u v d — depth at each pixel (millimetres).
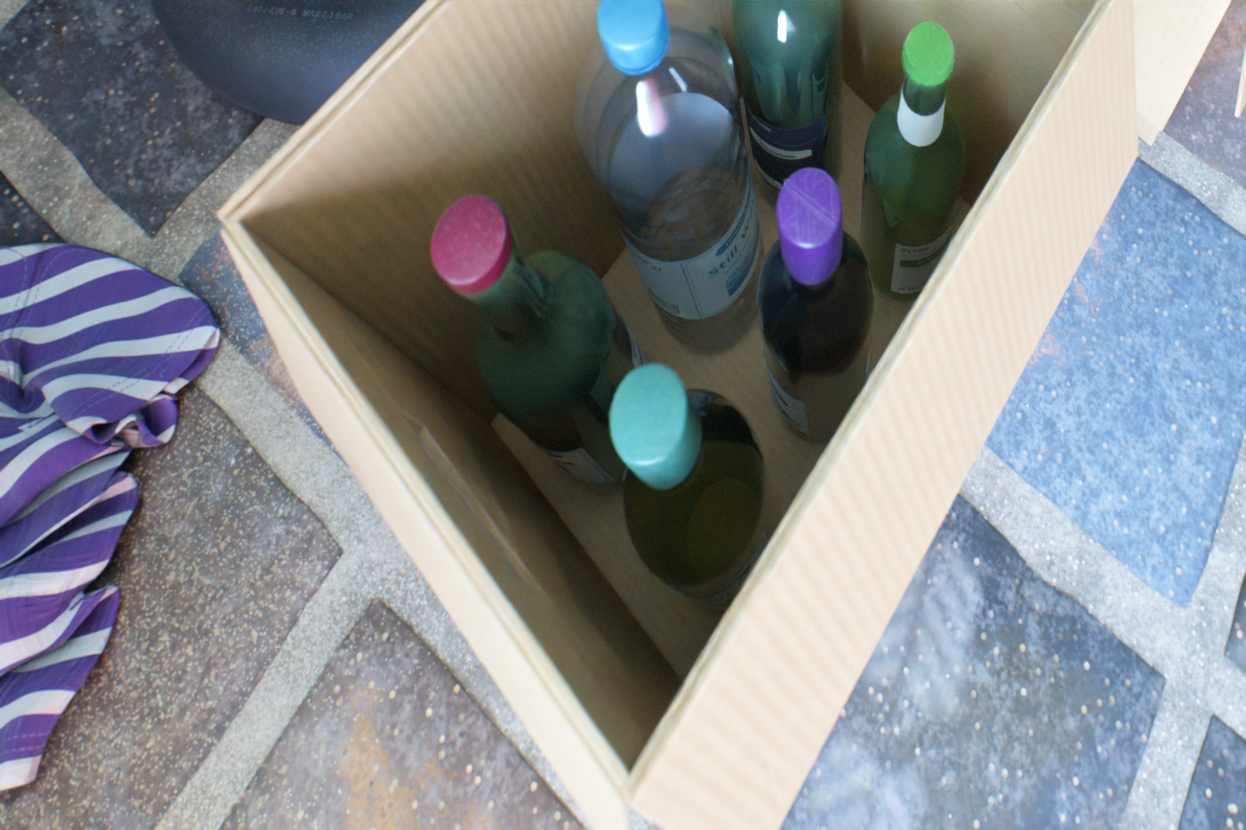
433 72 433
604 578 597
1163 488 651
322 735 568
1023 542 634
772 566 328
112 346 643
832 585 368
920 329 368
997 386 452
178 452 631
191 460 629
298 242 409
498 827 553
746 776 353
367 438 344
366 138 416
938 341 384
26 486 586
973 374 424
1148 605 621
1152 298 709
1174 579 627
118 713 570
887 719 585
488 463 504
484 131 487
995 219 397
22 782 542
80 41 757
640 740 353
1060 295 489
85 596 579
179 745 564
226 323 668
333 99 396
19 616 559
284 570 604
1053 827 565
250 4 675
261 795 555
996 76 587
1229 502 651
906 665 598
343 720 572
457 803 557
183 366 638
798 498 341
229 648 585
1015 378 469
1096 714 591
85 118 729
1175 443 664
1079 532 638
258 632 589
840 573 370
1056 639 608
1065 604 617
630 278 692
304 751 565
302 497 625
